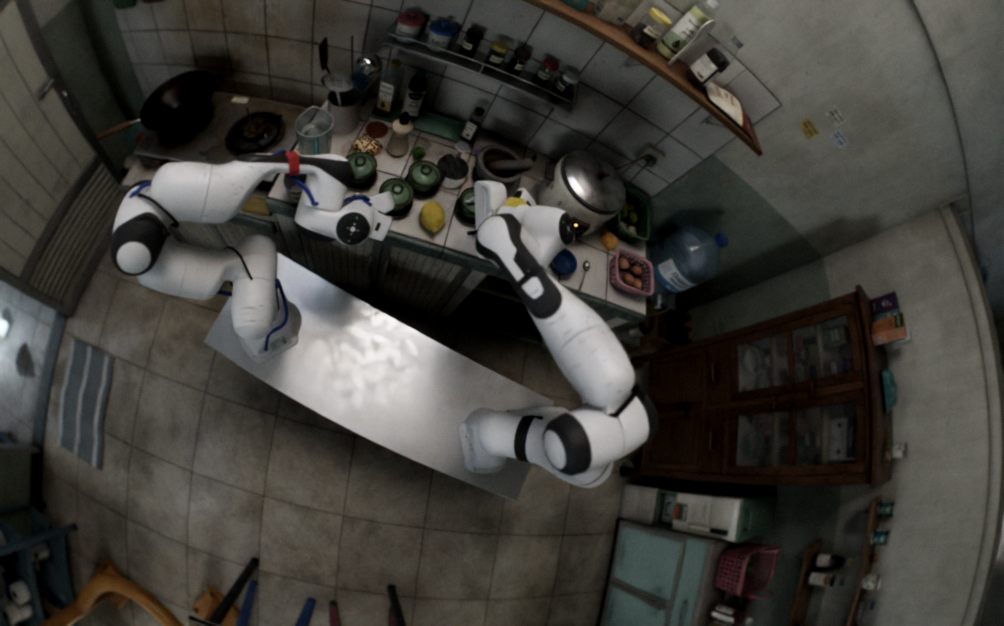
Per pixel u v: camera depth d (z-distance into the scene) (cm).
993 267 82.8
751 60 73.4
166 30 61.2
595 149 127.2
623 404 55.5
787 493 139.9
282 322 88.0
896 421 95.4
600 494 199.0
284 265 104.0
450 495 166.3
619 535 185.2
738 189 128.4
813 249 148.4
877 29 40.6
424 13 78.8
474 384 121.4
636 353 229.8
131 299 117.1
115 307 111.3
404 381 112.2
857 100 66.5
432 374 116.5
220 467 123.8
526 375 198.9
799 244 148.7
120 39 53.4
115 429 99.7
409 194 100.0
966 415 61.1
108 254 112.0
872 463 75.9
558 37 84.1
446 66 98.7
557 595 172.0
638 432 56.6
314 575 128.2
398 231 102.8
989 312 55.6
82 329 98.0
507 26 82.4
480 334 194.0
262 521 125.8
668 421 183.7
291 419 145.1
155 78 81.0
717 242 134.0
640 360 219.8
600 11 65.8
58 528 55.2
